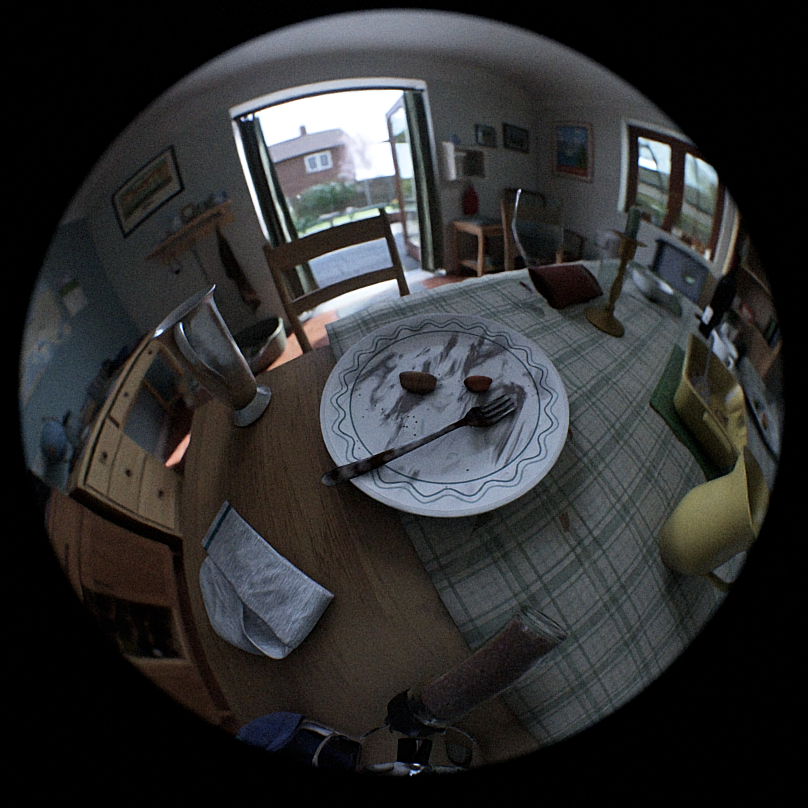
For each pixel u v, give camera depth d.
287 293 0.546
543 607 0.103
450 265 2.143
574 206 1.447
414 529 0.164
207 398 0.989
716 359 0.141
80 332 0.404
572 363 0.255
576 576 0.111
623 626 0.057
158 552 0.503
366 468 0.185
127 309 0.918
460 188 1.554
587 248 1.615
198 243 1.037
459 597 0.124
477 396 0.237
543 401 0.211
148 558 0.420
